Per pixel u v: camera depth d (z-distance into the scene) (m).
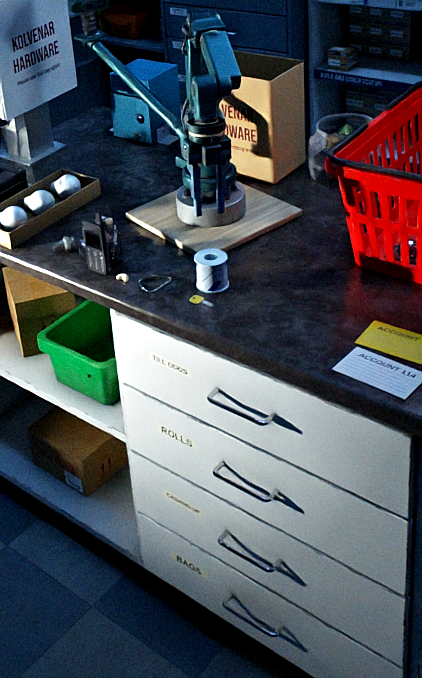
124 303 1.888
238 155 2.251
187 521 2.027
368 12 3.832
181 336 1.799
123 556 2.364
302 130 2.240
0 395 2.765
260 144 2.191
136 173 2.375
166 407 1.924
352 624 1.773
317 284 1.831
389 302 1.745
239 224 2.046
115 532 2.339
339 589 1.761
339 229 1.994
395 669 1.736
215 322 1.774
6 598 2.364
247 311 1.789
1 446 2.679
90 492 2.461
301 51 3.848
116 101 2.536
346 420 1.584
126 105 2.515
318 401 1.613
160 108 2.182
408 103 1.978
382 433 1.538
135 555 2.267
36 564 2.444
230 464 1.848
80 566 2.416
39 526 2.556
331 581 1.769
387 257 1.804
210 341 1.746
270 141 2.166
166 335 1.837
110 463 2.490
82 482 2.442
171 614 2.250
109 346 2.395
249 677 2.078
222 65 1.758
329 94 4.016
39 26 2.406
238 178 2.267
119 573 2.378
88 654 2.190
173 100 2.525
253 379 1.708
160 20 4.437
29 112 2.493
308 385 1.610
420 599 1.644
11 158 2.560
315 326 1.716
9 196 2.331
